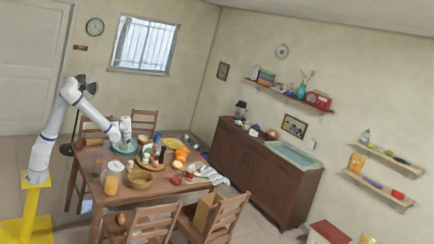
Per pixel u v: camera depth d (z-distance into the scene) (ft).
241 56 15.052
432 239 8.099
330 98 10.634
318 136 11.152
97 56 13.802
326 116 10.992
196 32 16.352
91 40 13.464
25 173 7.613
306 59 11.973
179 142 10.772
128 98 15.217
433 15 5.298
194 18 16.046
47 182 7.629
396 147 9.052
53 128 7.932
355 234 9.693
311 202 10.953
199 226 7.876
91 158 8.523
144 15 14.491
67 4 12.809
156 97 16.091
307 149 11.453
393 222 8.879
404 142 8.899
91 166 8.129
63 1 12.414
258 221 11.086
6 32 11.911
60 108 7.860
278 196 10.821
